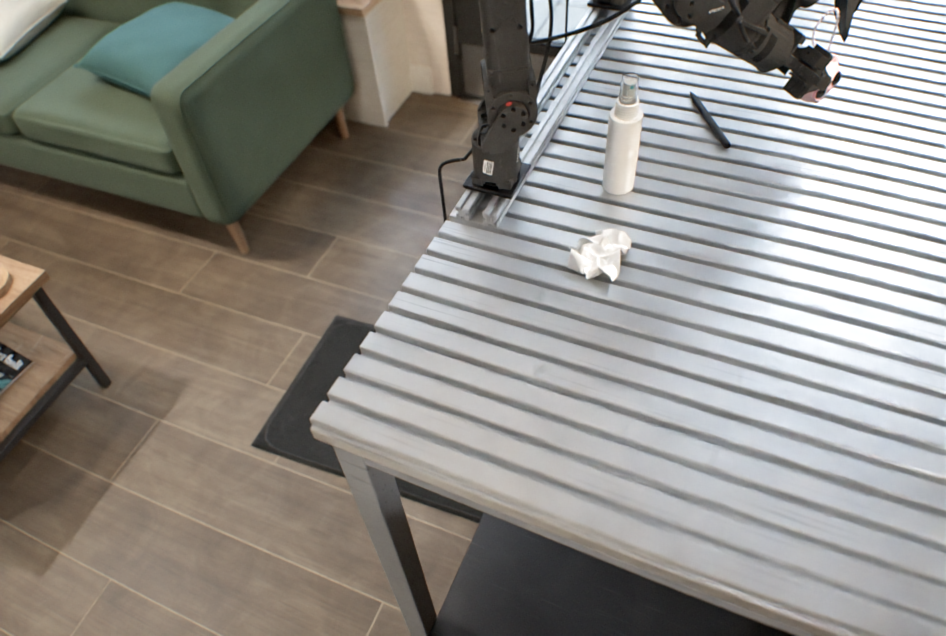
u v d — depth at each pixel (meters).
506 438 0.686
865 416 0.675
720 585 0.593
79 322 2.067
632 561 0.622
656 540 0.610
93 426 1.820
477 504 0.705
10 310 1.539
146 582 1.537
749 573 0.586
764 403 0.693
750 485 0.646
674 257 0.843
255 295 2.091
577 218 0.889
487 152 0.856
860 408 0.681
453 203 2.310
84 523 1.639
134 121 1.981
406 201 2.332
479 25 2.465
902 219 0.848
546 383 0.729
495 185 0.895
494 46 0.759
